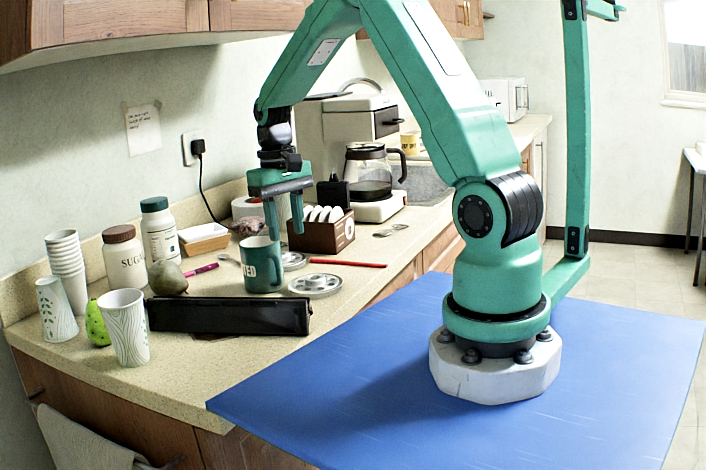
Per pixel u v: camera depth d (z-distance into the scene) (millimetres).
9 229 990
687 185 3511
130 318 806
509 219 620
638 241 3786
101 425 876
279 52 1864
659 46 3314
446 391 689
